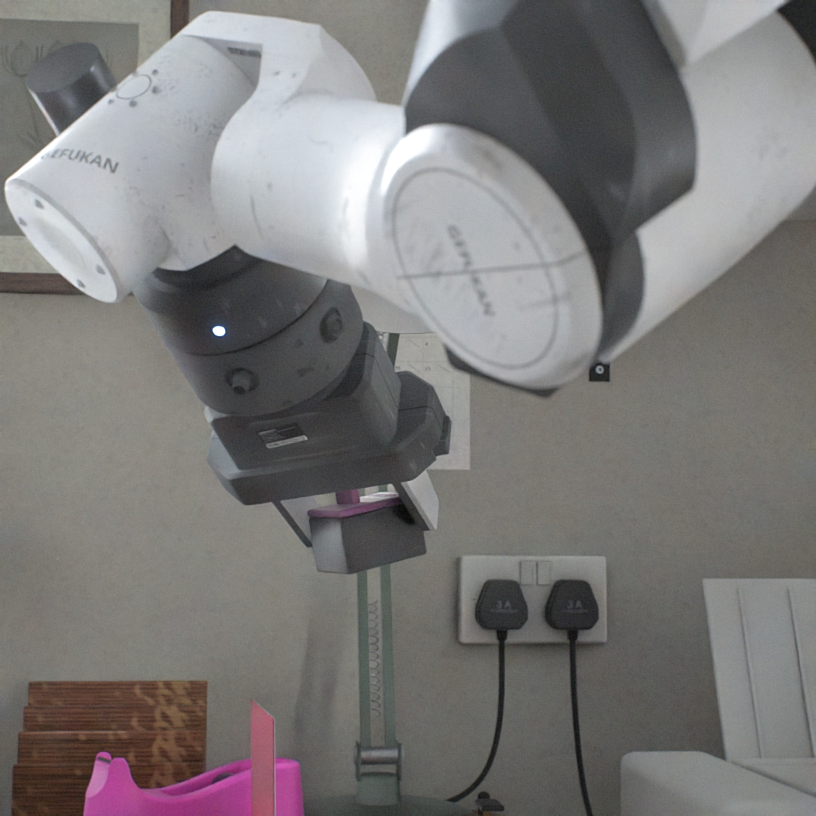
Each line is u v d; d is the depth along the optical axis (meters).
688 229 0.389
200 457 1.481
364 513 0.774
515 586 1.442
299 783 1.124
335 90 0.551
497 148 0.368
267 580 1.476
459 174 0.376
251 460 0.729
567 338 0.380
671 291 0.399
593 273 0.368
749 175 0.401
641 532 1.522
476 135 0.372
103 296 0.611
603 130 0.350
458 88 0.369
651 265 0.383
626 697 1.502
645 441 1.532
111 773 1.059
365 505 0.774
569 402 1.528
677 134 0.359
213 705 1.457
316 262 0.522
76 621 1.452
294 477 0.733
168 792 1.112
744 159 0.399
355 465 0.722
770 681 1.389
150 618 1.460
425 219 0.398
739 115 0.397
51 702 1.372
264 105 0.541
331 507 0.785
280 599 1.475
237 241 0.557
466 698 1.485
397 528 0.785
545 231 0.365
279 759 1.154
